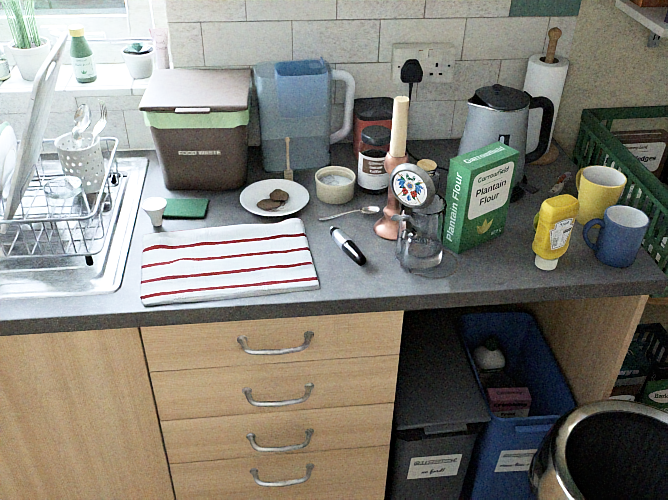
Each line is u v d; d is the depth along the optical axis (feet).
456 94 5.419
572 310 5.388
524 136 4.658
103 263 4.191
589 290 4.144
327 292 3.995
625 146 5.576
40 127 4.246
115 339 4.063
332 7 4.888
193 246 4.309
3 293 3.910
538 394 5.988
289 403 4.379
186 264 4.138
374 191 4.856
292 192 4.831
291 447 4.664
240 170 4.820
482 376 6.189
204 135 4.592
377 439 4.946
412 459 5.347
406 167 3.684
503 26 5.128
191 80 4.763
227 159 4.729
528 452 5.456
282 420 4.692
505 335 6.310
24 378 4.165
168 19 4.801
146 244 4.286
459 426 5.039
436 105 5.456
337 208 4.740
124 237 4.386
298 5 4.850
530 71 5.032
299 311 3.964
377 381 4.567
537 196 4.928
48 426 4.448
